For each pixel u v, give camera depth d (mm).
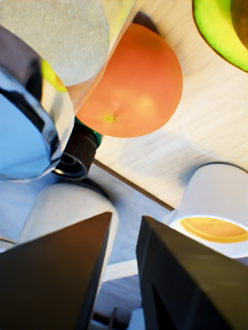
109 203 358
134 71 190
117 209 396
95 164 340
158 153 311
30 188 412
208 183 285
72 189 347
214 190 279
